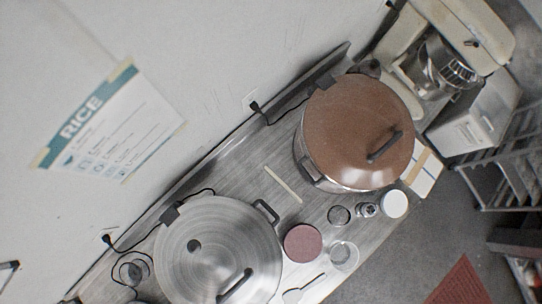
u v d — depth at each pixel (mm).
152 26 322
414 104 1382
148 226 1072
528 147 1079
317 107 779
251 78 741
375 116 756
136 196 806
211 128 840
